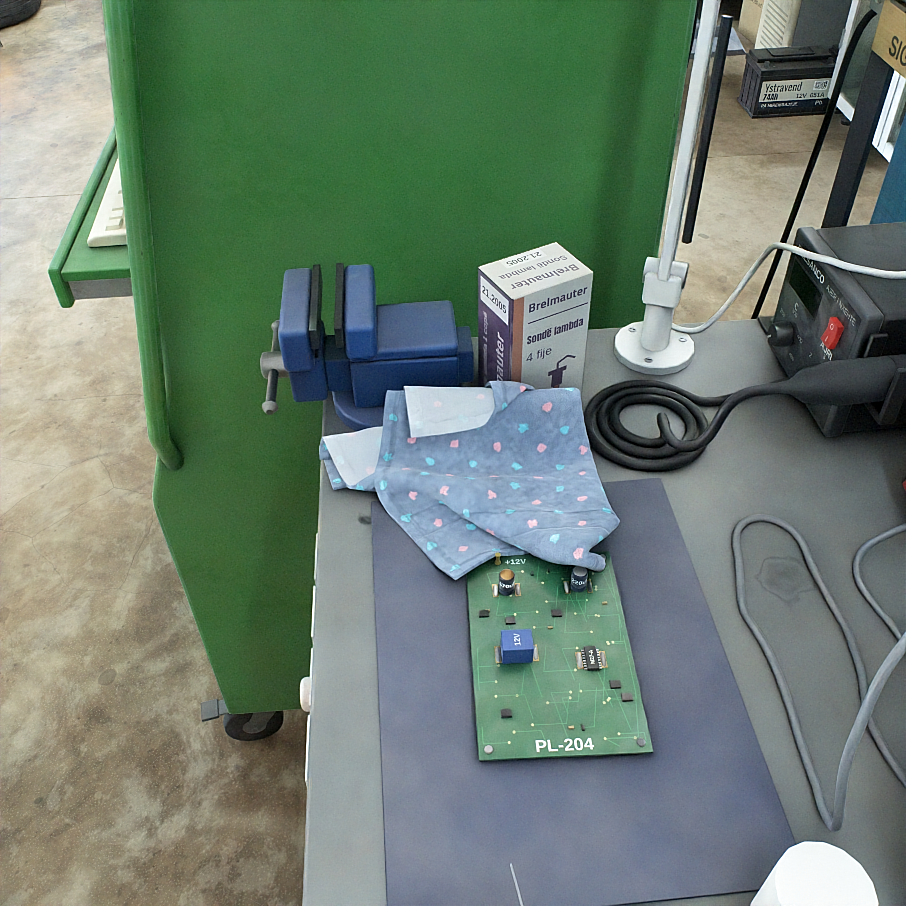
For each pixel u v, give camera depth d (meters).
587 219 0.868
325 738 0.539
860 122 0.691
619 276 0.915
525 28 0.743
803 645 0.577
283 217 0.844
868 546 0.624
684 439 0.708
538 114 0.794
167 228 0.843
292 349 0.672
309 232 0.857
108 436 2.116
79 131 3.355
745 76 3.304
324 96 0.770
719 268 2.564
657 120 0.805
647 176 0.842
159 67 0.744
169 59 0.740
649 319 0.773
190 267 0.873
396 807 0.505
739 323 0.830
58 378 2.281
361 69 0.757
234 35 0.731
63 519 1.927
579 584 0.595
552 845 0.488
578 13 0.738
